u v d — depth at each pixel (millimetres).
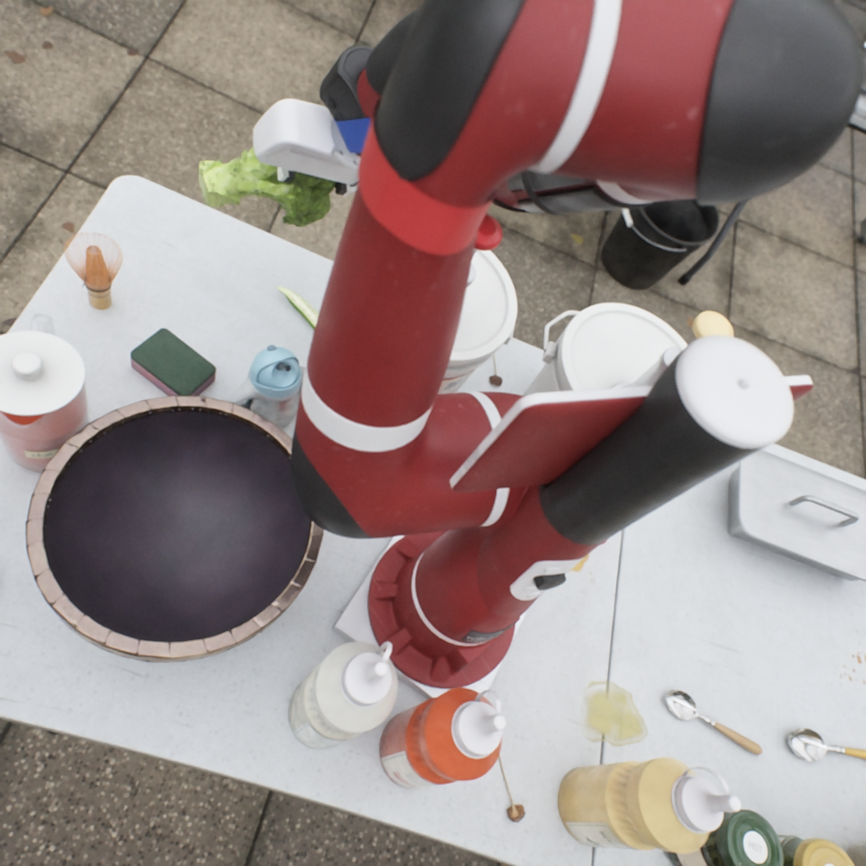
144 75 2235
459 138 379
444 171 391
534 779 965
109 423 845
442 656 946
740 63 370
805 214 2968
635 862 963
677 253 2320
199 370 1029
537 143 381
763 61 372
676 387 489
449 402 701
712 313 884
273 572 901
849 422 2536
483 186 399
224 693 895
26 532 774
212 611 882
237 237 1185
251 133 2272
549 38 353
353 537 689
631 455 540
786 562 1245
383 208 421
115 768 1472
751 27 370
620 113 374
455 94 367
